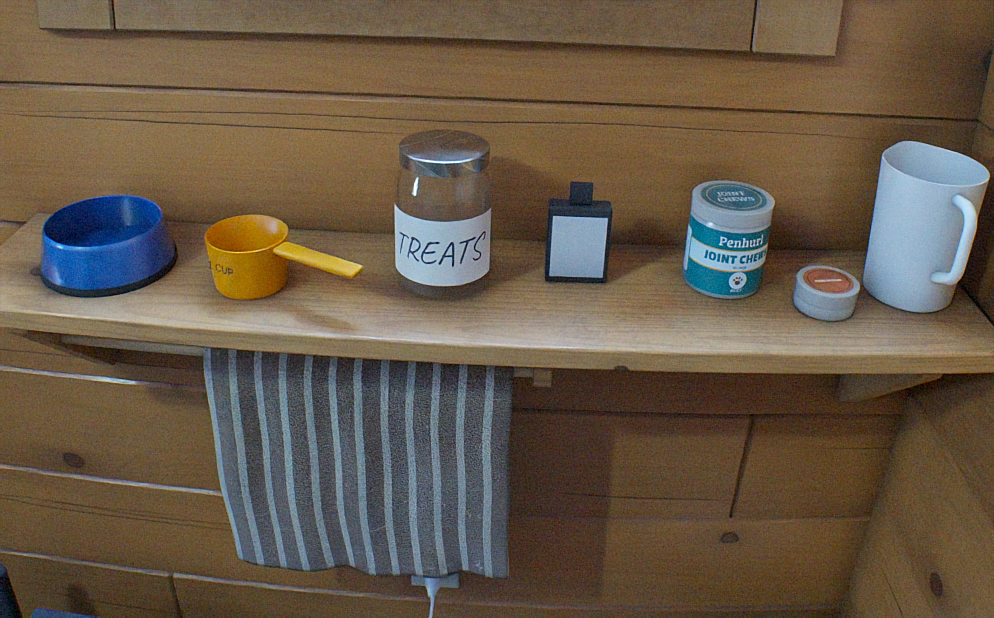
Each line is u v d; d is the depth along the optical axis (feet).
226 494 3.294
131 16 3.042
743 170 3.221
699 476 3.735
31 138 3.291
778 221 3.288
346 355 2.710
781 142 3.177
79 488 3.934
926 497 3.287
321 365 3.040
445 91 3.159
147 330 2.714
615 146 3.207
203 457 3.811
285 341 2.702
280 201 3.339
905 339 2.722
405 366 3.032
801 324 2.811
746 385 3.553
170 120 3.240
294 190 3.320
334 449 3.173
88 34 3.134
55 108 3.242
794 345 2.695
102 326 2.718
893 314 2.867
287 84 3.173
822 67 3.072
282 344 2.706
